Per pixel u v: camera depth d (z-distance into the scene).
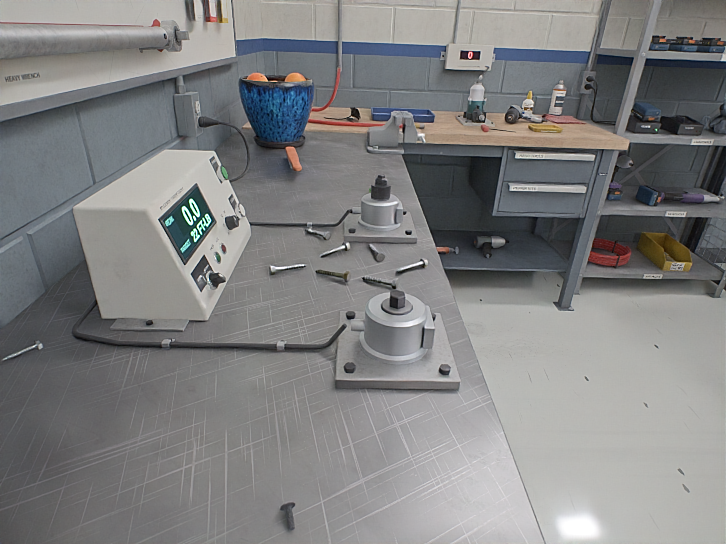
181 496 0.416
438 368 0.567
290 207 1.097
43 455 0.449
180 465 0.445
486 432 0.496
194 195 0.720
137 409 0.507
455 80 2.497
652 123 2.257
